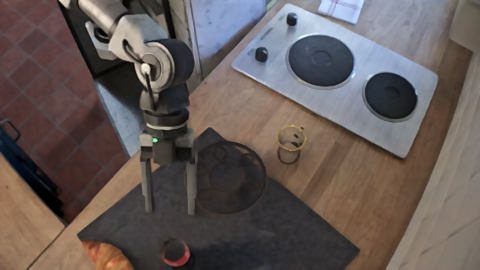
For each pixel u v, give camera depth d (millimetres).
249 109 953
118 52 584
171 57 546
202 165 841
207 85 1007
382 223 743
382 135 867
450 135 798
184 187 832
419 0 1164
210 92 993
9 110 2128
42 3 2739
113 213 799
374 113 903
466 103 778
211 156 876
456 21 128
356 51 1033
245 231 761
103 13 597
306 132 901
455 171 583
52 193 1540
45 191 1493
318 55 1024
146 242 756
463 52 1016
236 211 770
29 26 2586
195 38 1107
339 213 770
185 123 597
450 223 450
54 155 1926
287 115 934
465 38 130
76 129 2022
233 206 798
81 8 625
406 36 1068
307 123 916
